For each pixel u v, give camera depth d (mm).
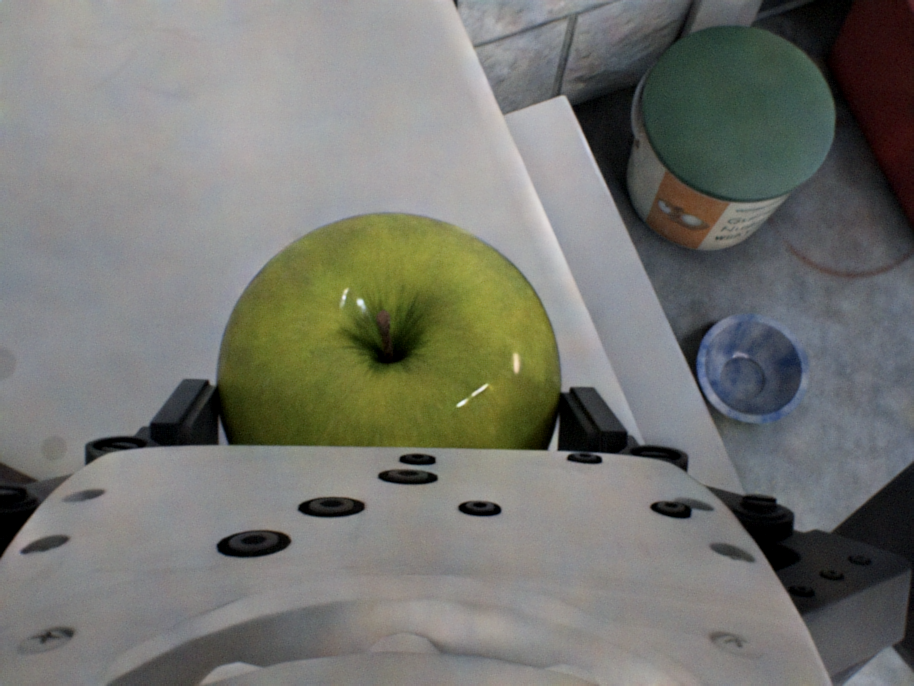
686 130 1260
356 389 225
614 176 1449
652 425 502
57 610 117
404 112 520
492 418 228
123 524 140
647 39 1373
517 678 75
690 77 1278
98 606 117
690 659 109
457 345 230
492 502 147
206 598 116
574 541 136
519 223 507
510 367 232
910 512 439
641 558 134
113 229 500
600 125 1468
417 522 138
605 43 1342
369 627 85
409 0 536
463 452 182
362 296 236
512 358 232
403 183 510
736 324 1344
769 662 113
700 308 1403
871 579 176
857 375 1385
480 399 227
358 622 85
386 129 517
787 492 1342
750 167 1250
